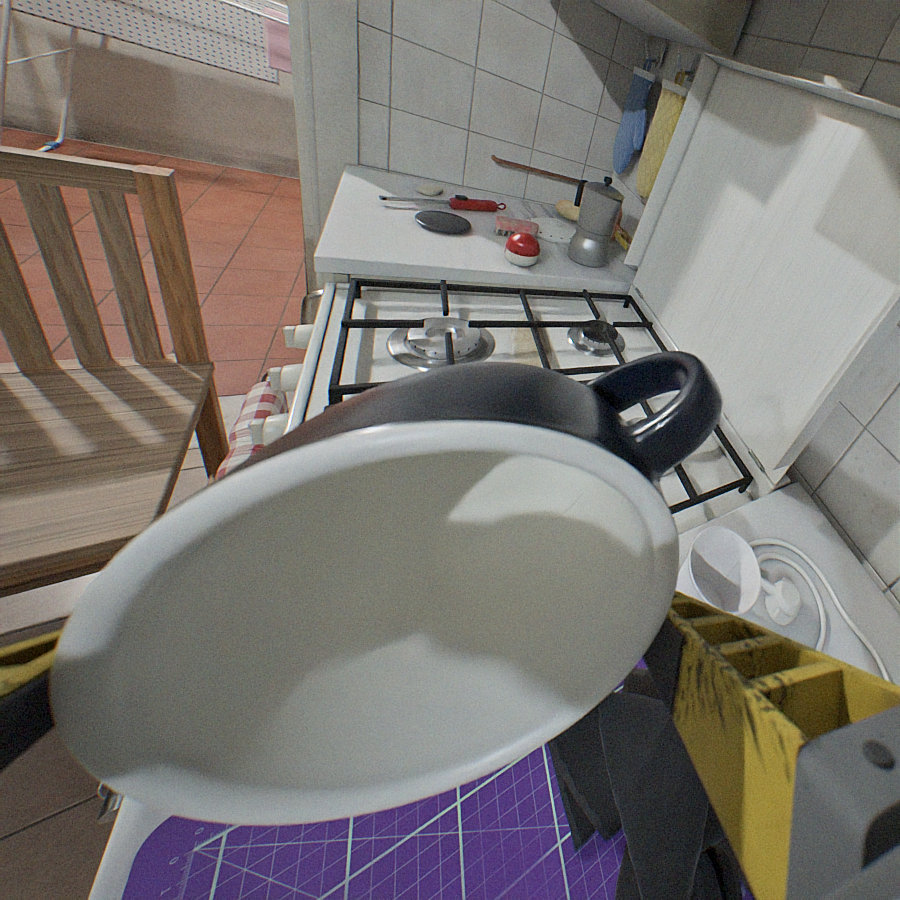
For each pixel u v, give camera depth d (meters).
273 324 1.413
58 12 1.486
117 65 1.733
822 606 0.438
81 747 0.054
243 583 0.075
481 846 0.228
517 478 0.124
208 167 2.008
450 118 0.919
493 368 0.086
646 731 0.282
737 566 0.391
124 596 0.051
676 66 0.945
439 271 0.687
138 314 0.712
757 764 0.060
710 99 0.761
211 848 0.196
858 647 0.422
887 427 0.511
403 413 0.062
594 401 0.092
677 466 0.537
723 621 0.094
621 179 1.163
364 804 0.075
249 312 1.414
